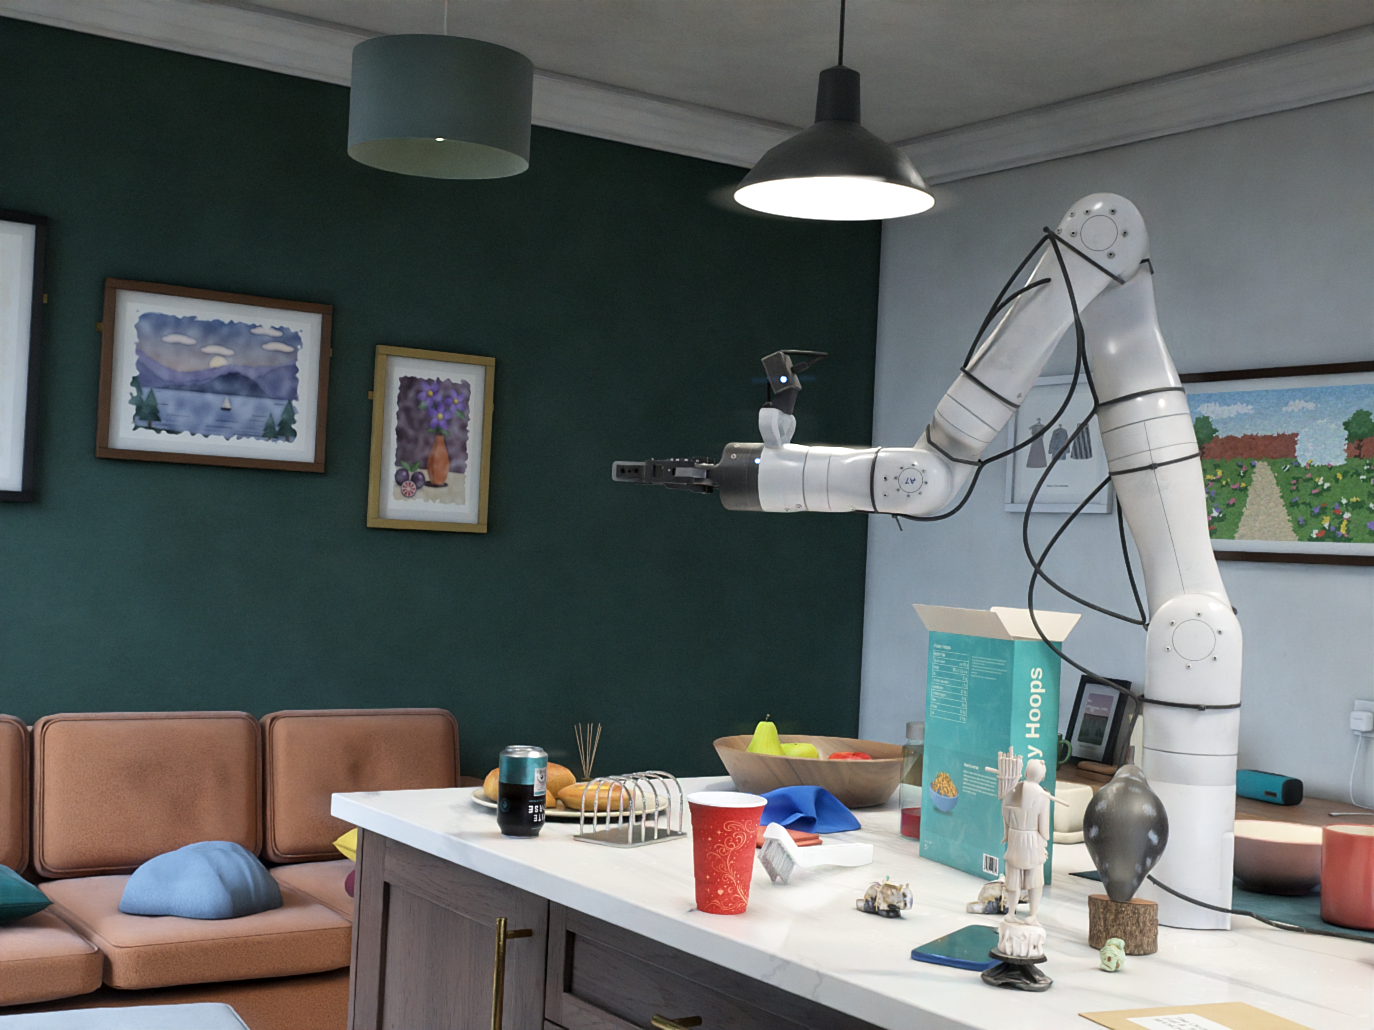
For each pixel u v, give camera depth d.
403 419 4.778
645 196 5.236
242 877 3.700
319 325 4.636
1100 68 4.627
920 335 5.586
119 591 4.355
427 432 4.820
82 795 4.004
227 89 4.497
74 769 4.002
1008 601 5.204
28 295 4.209
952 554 5.414
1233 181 4.600
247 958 3.590
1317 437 4.335
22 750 3.979
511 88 3.729
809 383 5.604
